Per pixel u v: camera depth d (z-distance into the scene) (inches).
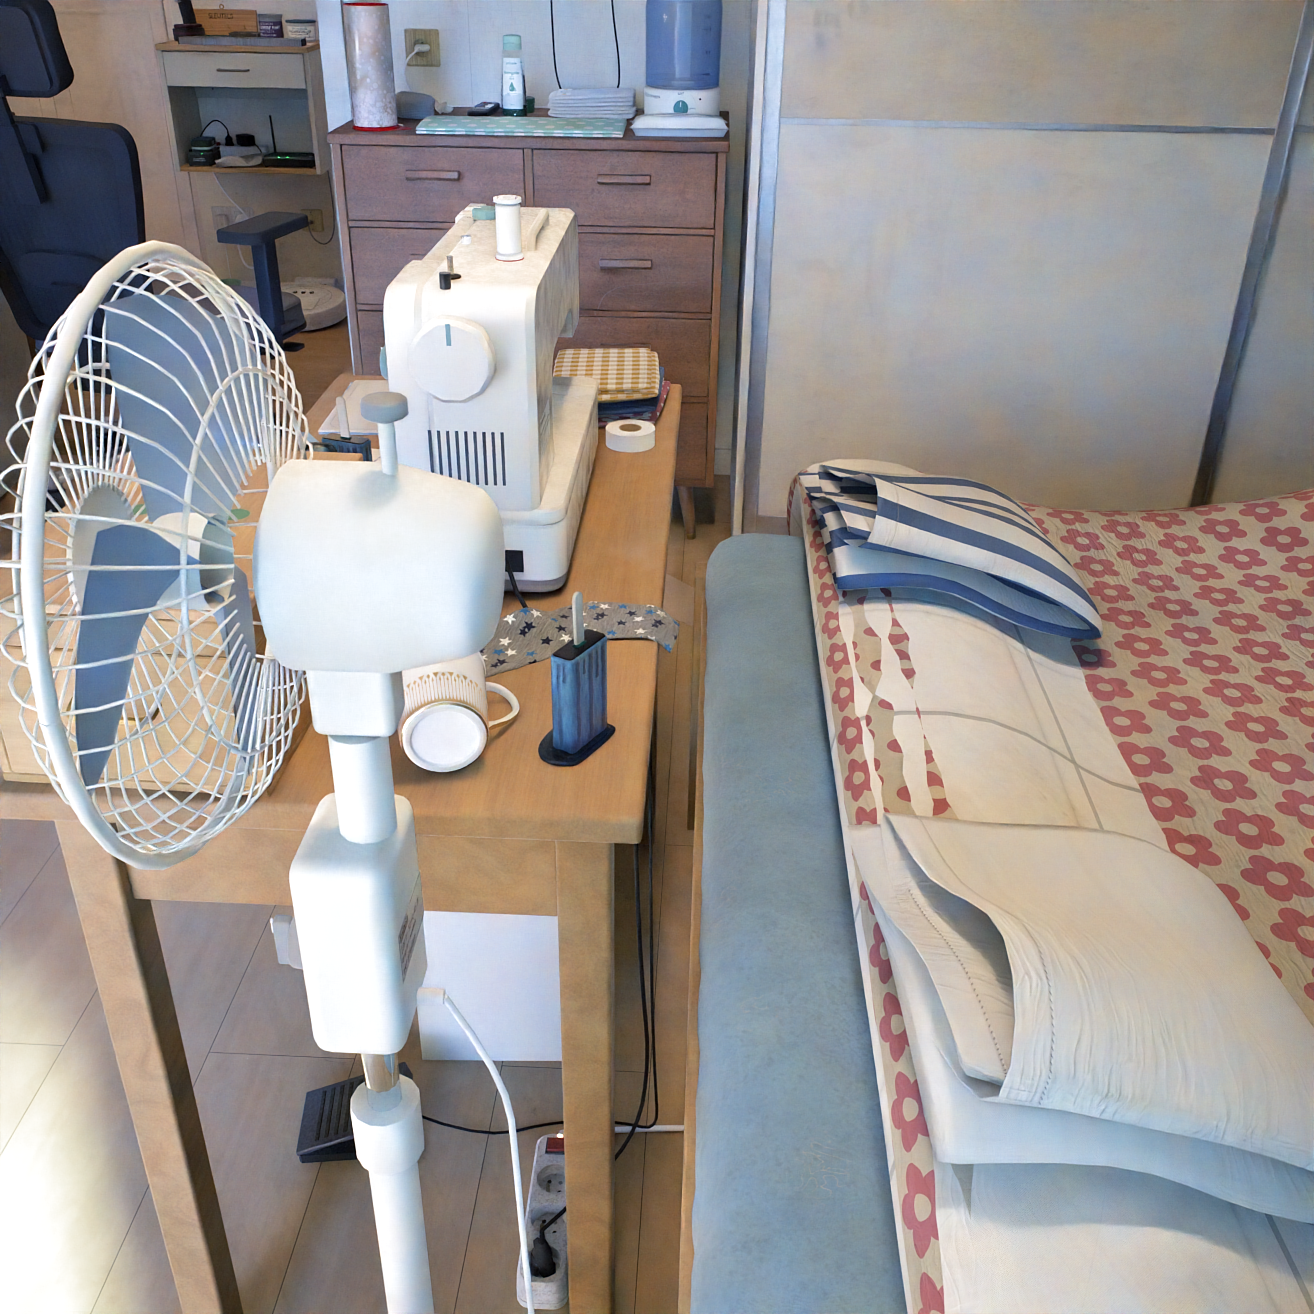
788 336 107.07
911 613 54.80
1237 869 45.06
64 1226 58.60
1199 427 109.19
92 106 182.84
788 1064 39.72
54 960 73.28
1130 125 97.93
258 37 169.61
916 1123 32.38
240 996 71.06
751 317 105.82
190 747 36.98
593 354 68.02
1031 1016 29.70
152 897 41.36
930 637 52.96
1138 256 102.68
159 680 35.95
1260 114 97.29
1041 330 105.87
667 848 82.76
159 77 180.58
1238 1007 32.57
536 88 120.46
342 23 118.14
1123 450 110.48
